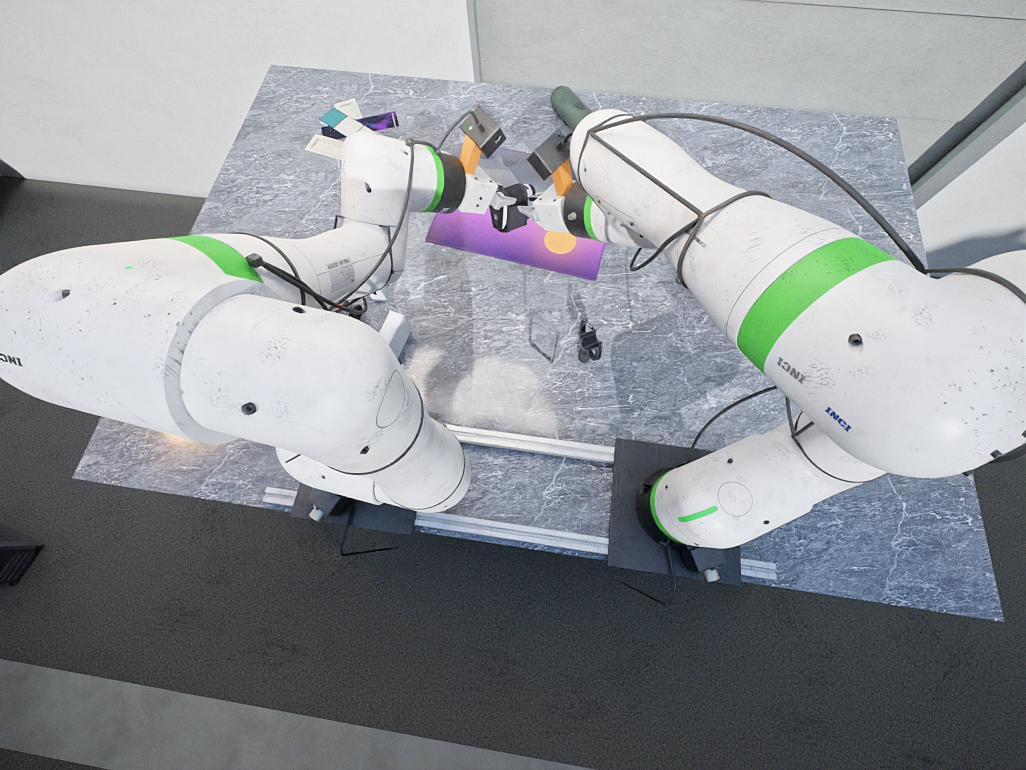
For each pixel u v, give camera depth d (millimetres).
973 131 1590
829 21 1328
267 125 1262
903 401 265
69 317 264
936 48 1354
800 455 626
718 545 625
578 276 1068
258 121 1268
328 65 1518
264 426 272
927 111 1536
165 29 1480
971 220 1747
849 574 833
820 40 1379
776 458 630
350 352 267
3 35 1589
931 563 837
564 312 1037
